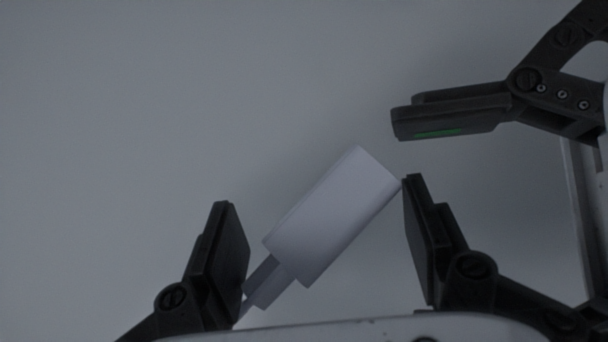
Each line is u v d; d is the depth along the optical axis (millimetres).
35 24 247
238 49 249
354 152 141
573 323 88
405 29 254
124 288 233
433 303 123
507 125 250
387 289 237
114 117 243
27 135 240
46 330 229
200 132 243
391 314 236
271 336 80
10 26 247
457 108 130
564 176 247
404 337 74
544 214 245
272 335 81
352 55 251
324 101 248
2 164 238
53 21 248
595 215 145
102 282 233
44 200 236
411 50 253
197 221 238
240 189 241
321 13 253
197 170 241
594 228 147
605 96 117
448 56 253
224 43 250
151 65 247
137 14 250
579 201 150
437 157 246
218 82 247
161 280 234
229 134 244
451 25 255
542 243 243
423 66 252
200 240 131
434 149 247
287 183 242
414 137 155
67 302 231
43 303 230
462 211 243
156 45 248
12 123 240
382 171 138
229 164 242
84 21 248
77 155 240
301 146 244
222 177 241
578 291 240
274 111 246
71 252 234
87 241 235
